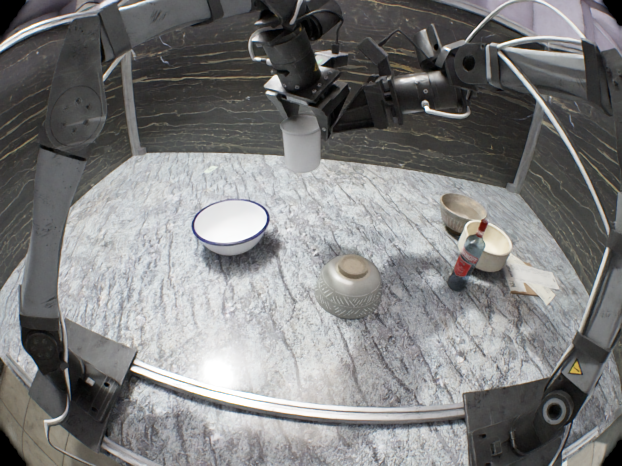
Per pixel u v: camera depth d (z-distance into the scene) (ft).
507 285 1.711
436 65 1.089
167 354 1.212
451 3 1.852
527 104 2.381
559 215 2.157
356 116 1.308
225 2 0.701
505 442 0.763
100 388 0.865
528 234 2.262
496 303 1.580
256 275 1.715
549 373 1.097
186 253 1.822
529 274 1.780
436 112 1.088
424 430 0.974
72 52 0.415
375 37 2.309
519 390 0.986
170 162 3.031
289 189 2.581
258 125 3.012
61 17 1.078
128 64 2.517
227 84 2.739
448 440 0.915
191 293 1.553
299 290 1.642
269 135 3.075
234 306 1.512
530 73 0.624
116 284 1.523
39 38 0.981
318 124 1.435
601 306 0.478
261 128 3.032
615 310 0.415
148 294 1.502
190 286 1.595
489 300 1.603
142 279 1.590
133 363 1.068
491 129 2.675
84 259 1.655
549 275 1.789
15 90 0.999
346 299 1.439
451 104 1.172
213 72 2.656
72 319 1.232
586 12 1.476
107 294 1.446
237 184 2.619
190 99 2.855
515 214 2.553
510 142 2.711
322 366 1.258
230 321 1.429
